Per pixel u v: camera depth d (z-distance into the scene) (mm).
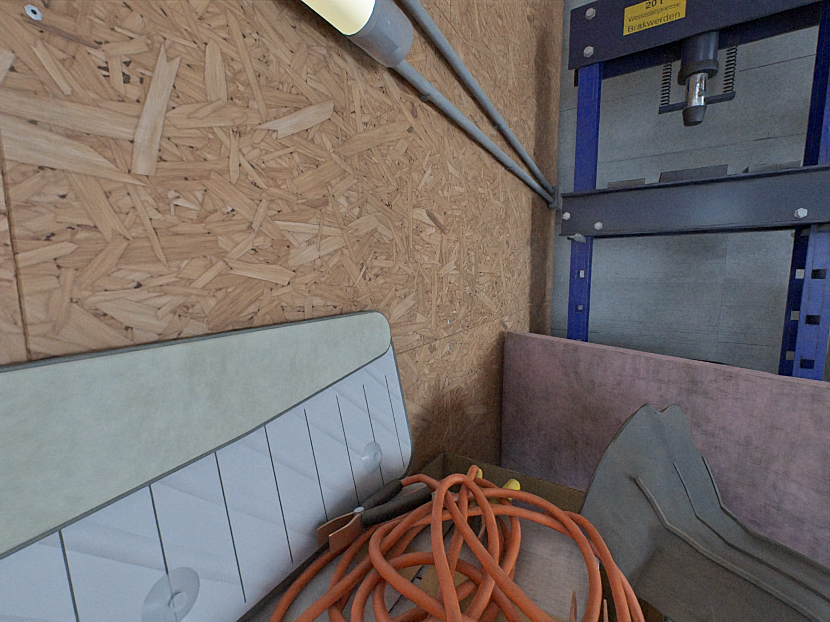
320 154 439
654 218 1087
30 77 230
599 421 852
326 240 455
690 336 1448
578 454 903
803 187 915
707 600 359
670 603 362
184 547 280
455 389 822
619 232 1103
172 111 299
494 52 907
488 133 903
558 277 1690
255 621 313
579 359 882
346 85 470
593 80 1144
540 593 339
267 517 339
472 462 727
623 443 487
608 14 1094
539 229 1422
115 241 272
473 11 787
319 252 447
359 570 327
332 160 456
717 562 385
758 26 1015
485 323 964
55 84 239
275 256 393
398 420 529
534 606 261
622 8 1074
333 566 370
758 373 632
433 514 353
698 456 546
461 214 794
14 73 224
